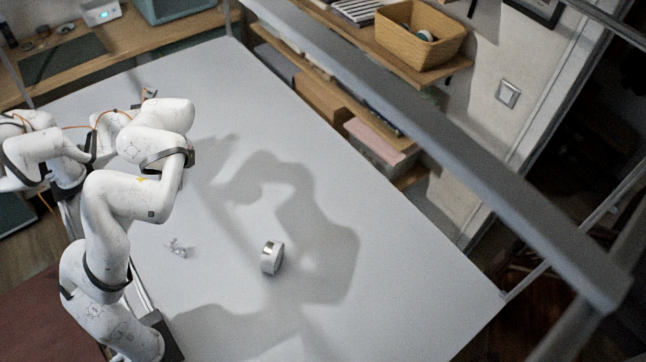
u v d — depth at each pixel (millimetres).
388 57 1352
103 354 1697
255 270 1186
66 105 1596
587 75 1099
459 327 1113
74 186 1289
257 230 1276
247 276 1172
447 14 1386
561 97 1152
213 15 2010
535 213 267
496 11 1214
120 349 817
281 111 1648
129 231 1230
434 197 1987
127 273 746
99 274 669
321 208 1351
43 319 1756
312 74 1778
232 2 2587
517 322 1514
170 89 1697
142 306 1077
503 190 278
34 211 2048
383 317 1122
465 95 1513
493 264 1652
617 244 288
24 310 1769
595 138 2646
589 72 1088
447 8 1371
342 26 1468
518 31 1185
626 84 2264
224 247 1227
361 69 358
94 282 672
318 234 1285
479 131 1542
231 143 1511
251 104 1663
